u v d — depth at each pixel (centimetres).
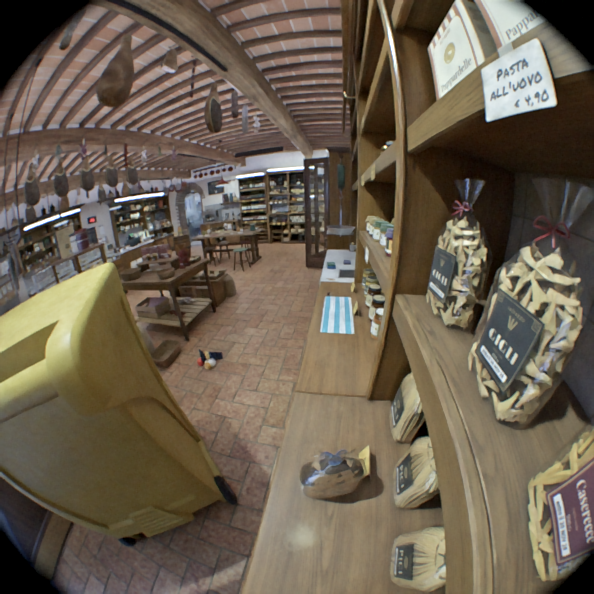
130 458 40.6
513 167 21.1
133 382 46.1
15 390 10.1
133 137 194.7
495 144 16.1
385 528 26.0
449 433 15.2
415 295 40.3
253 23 57.8
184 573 39.5
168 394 89.9
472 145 20.0
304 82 175.9
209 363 189.8
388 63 26.2
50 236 252.6
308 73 153.4
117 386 33.1
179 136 296.2
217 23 46.5
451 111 12.2
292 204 664.4
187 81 123.9
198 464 77.1
